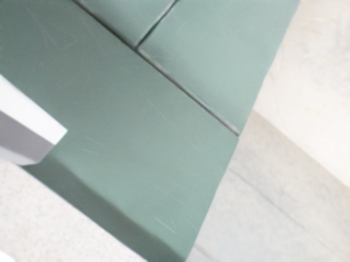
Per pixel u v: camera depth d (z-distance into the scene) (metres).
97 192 0.260
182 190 0.292
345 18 1.004
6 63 0.271
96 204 0.256
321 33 1.042
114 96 0.301
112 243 0.204
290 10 0.482
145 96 0.315
